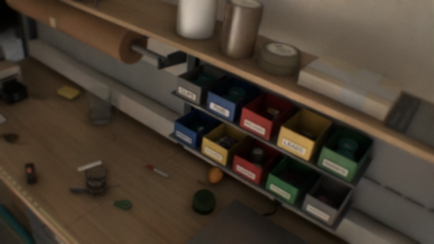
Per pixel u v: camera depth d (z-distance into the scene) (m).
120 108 1.805
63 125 1.710
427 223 1.114
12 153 1.510
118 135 1.694
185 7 1.062
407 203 1.133
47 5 1.579
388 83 0.918
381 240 1.184
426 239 1.137
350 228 1.245
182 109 1.650
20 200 2.027
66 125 1.712
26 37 2.314
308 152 1.098
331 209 1.127
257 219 1.304
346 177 1.046
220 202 1.422
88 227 1.252
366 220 1.243
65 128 1.693
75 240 1.200
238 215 1.311
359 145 1.145
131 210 1.340
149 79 1.707
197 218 1.344
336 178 1.063
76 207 1.318
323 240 1.313
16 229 1.953
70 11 1.506
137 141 1.673
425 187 1.075
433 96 0.983
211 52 1.040
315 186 1.231
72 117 1.769
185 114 1.464
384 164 1.133
